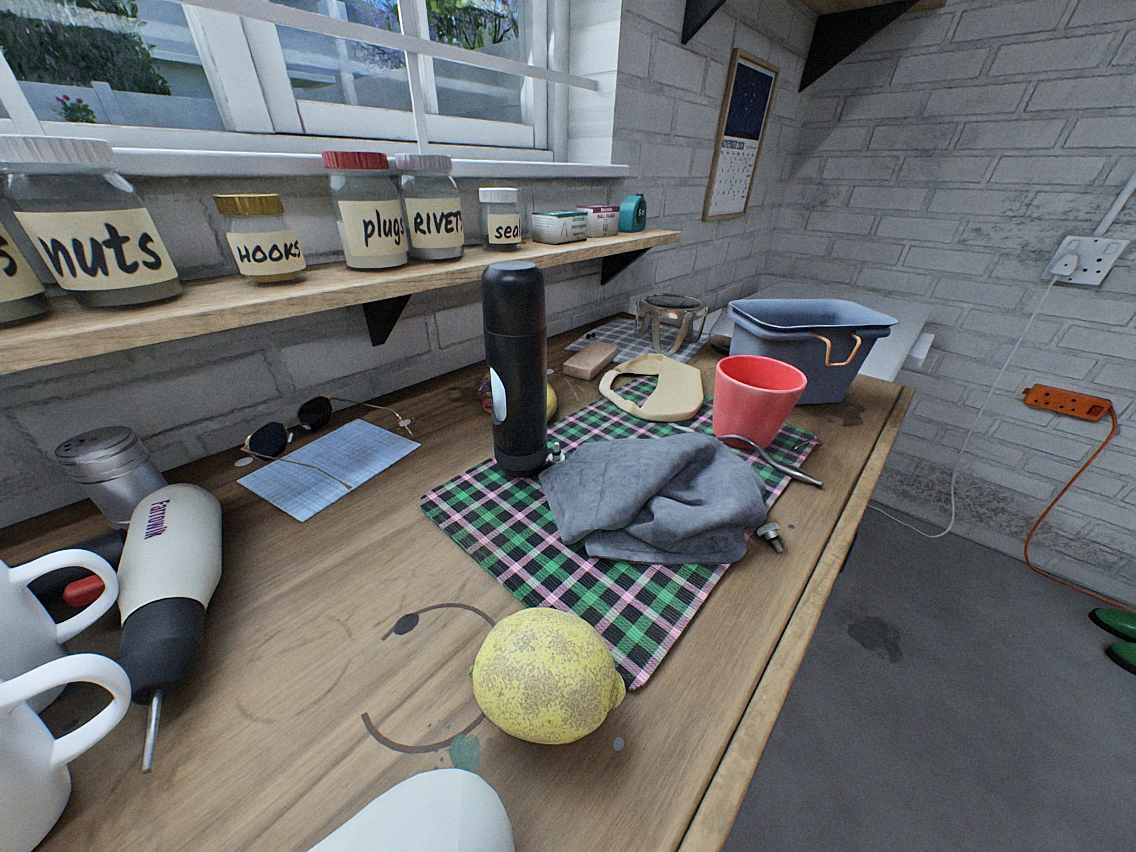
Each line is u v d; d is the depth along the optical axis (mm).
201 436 504
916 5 1146
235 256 399
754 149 1257
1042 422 1344
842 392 636
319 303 411
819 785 953
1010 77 1127
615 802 237
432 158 478
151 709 244
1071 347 1239
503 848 178
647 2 753
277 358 532
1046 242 1195
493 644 252
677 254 1173
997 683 1152
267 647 310
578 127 857
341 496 450
